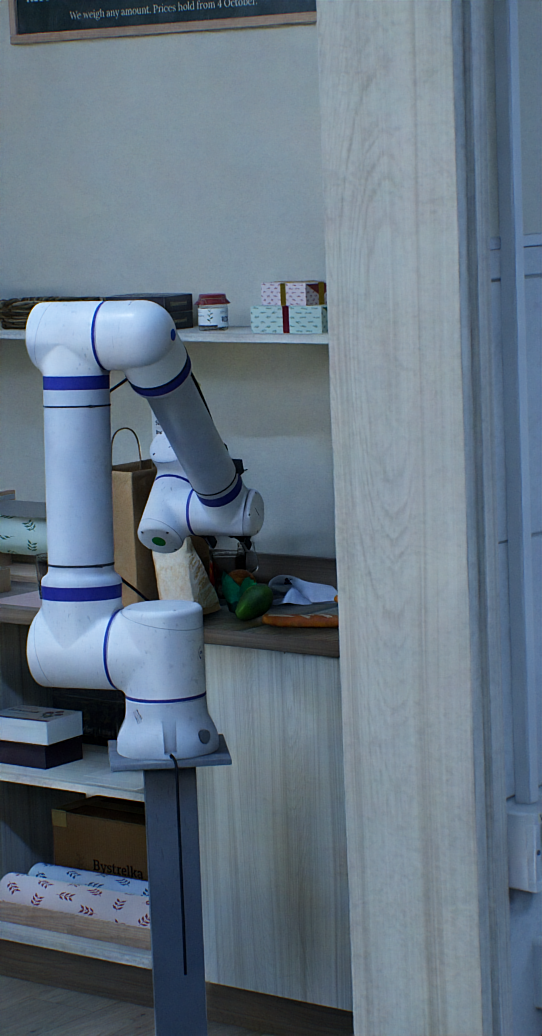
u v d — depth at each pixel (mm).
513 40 2583
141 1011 6150
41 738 6362
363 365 2641
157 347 5217
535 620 2700
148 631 5230
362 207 2617
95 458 5290
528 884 2654
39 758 6365
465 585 2599
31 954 6383
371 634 2677
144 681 5248
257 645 5737
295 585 6098
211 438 5474
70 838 6611
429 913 2678
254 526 5664
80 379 5266
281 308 6041
